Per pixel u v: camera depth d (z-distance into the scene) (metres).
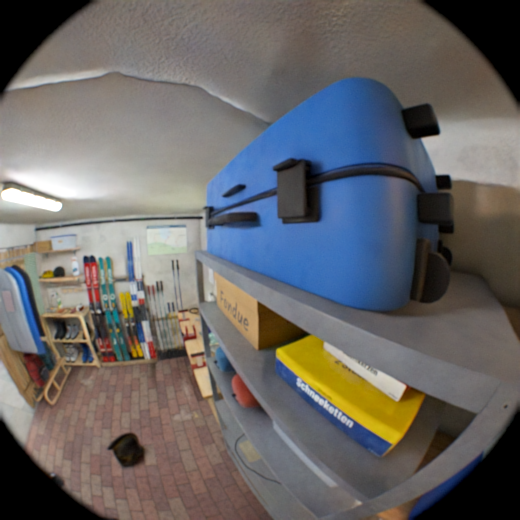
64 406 0.793
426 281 0.126
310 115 0.163
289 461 0.300
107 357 1.925
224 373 0.731
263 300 0.262
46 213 0.960
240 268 0.380
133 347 2.252
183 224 2.644
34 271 1.099
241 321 0.539
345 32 0.106
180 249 2.655
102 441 0.689
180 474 0.685
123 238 2.202
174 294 2.679
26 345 0.625
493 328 0.056
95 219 1.932
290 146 0.201
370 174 0.123
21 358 0.612
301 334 0.532
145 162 0.614
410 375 0.080
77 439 0.517
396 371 0.091
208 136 0.498
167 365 2.244
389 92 0.103
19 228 0.883
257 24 0.116
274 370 0.376
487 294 0.116
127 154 0.508
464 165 0.213
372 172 0.121
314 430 0.203
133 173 0.710
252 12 0.092
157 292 2.539
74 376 1.345
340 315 0.153
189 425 1.291
